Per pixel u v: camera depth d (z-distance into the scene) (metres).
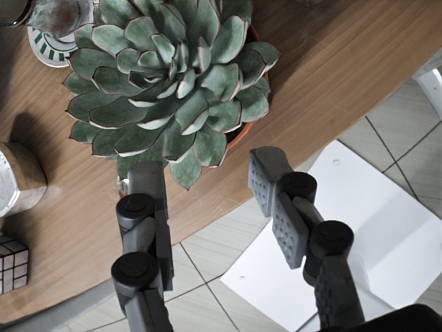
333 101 0.283
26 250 0.403
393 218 0.814
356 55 0.278
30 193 0.376
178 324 1.058
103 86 0.216
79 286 0.373
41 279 0.398
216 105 0.210
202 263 1.053
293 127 0.296
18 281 0.392
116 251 0.356
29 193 0.375
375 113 0.886
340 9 0.286
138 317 0.076
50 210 0.399
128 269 0.087
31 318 0.590
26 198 0.375
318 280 0.085
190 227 0.325
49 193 0.401
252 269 0.972
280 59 0.306
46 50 0.406
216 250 1.039
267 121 0.306
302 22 0.300
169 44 0.213
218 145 0.198
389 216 0.821
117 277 0.085
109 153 0.214
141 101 0.202
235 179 0.312
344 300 0.069
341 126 0.278
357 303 0.067
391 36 0.265
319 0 0.287
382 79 0.266
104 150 0.217
